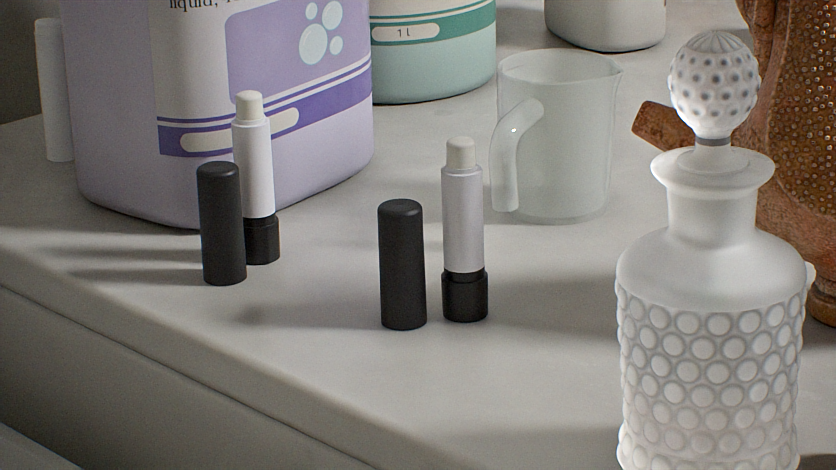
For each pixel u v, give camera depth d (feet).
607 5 3.924
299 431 2.751
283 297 2.978
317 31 3.238
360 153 3.387
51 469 2.973
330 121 3.307
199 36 3.085
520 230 3.178
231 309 2.946
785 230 2.764
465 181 2.808
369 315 2.912
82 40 3.200
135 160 3.206
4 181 3.448
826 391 2.653
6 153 3.572
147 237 3.203
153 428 3.001
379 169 3.440
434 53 3.706
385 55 3.692
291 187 3.269
